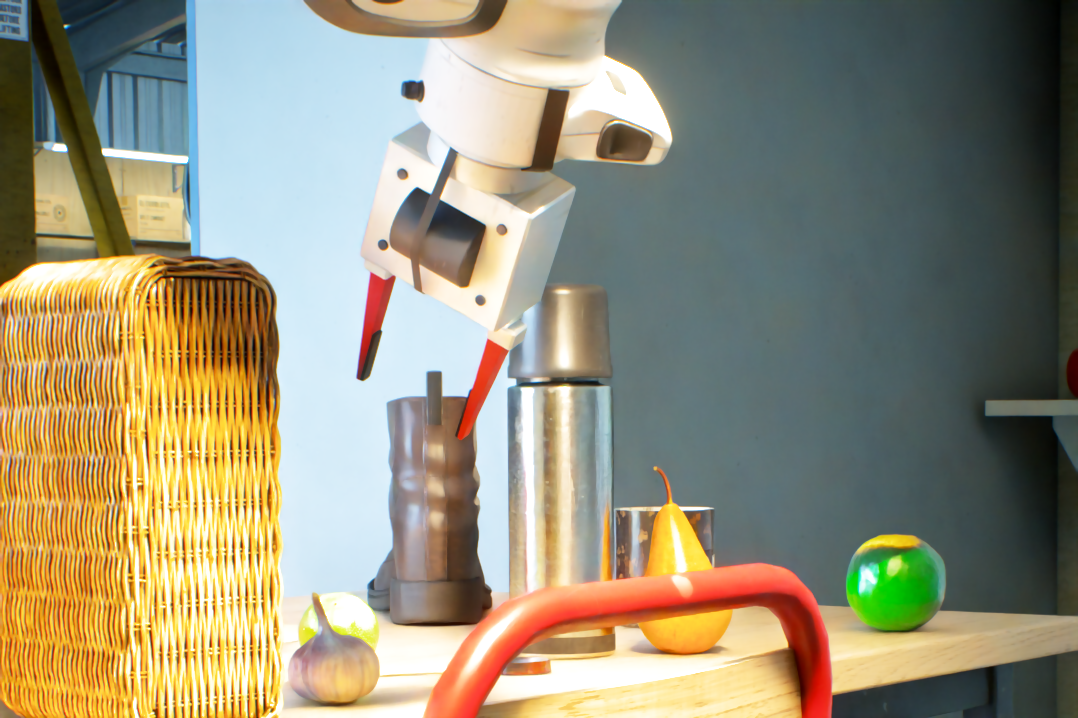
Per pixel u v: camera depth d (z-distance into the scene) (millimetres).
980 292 3503
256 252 2885
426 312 2755
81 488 1408
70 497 1420
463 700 1133
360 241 2800
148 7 15101
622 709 1242
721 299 2997
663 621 1904
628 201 2842
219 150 2905
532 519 1889
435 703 1134
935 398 3415
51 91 4325
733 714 1340
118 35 15252
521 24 1311
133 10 15170
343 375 2826
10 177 4183
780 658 1400
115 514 1385
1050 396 3684
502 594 2548
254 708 1432
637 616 1244
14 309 1451
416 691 1692
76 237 15108
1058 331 3699
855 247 3235
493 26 1306
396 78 2756
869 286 3266
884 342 3302
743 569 1338
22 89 4196
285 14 2837
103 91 15885
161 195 15936
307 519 2870
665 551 1914
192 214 2939
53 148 14504
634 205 2851
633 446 2868
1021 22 3567
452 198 1395
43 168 15168
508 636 1153
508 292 1406
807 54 3126
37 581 1452
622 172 2831
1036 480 3659
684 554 1912
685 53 2919
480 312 1419
